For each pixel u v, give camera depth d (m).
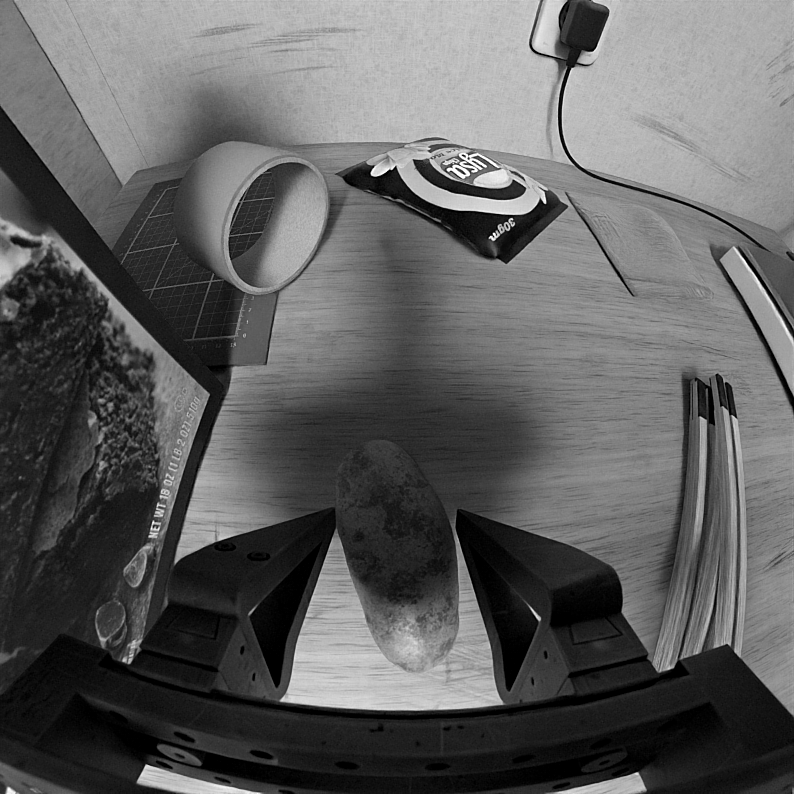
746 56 0.181
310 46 0.220
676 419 0.184
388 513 0.121
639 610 0.134
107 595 0.089
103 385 0.086
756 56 0.178
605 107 0.264
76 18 0.151
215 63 0.218
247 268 0.201
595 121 0.281
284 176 0.184
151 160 0.296
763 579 0.138
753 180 0.302
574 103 0.266
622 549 0.149
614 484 0.164
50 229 0.056
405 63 0.241
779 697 0.105
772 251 0.316
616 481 0.165
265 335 0.188
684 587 0.128
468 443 0.171
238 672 0.054
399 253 0.227
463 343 0.197
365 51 0.229
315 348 0.190
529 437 0.174
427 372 0.187
